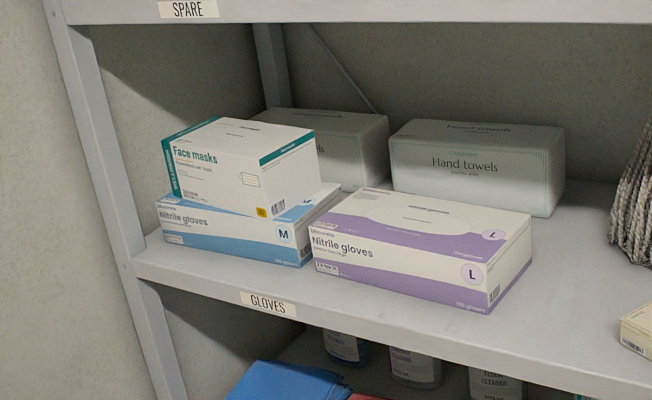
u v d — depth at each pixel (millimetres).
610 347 716
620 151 1030
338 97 1257
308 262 949
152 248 1044
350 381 1312
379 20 652
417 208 902
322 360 1378
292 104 1295
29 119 926
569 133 1060
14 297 938
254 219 941
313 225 898
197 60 1165
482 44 1075
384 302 842
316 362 1375
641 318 702
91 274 1040
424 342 787
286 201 939
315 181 977
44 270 973
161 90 1109
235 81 1246
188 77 1153
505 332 762
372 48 1180
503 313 792
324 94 1271
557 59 1024
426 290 829
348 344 1313
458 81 1122
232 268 961
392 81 1186
